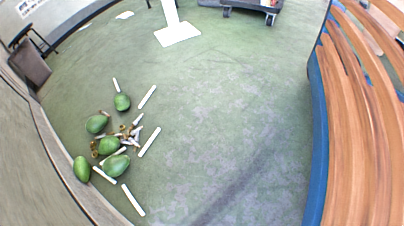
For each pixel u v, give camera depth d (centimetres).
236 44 63.3
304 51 58.1
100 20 119.2
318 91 29.1
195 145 41.7
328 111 23.2
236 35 67.4
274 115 43.6
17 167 15.9
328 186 17.1
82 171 35.7
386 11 6.4
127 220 32.3
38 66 67.8
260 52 59.1
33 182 17.8
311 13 82.5
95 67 69.5
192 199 34.5
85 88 61.5
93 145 43.7
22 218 8.9
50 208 16.5
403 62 5.9
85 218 22.9
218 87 51.2
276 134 40.5
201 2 90.9
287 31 67.6
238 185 35.0
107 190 36.9
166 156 40.9
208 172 37.6
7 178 11.3
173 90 52.8
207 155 39.9
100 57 74.2
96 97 56.8
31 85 74.9
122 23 97.8
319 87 29.4
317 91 29.7
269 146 39.1
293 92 47.1
